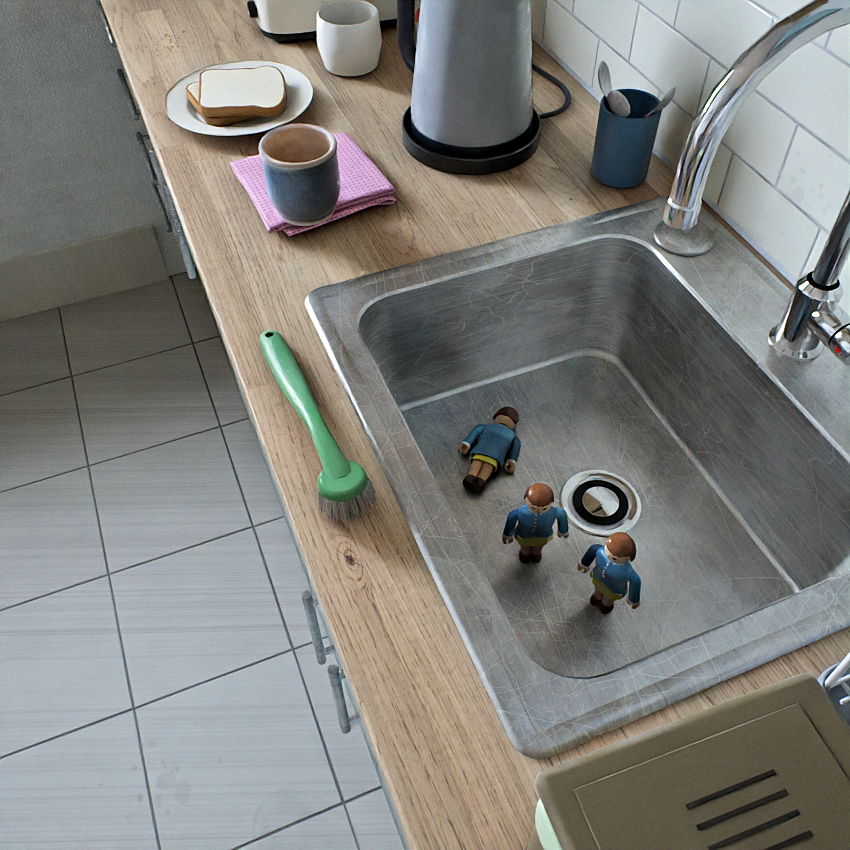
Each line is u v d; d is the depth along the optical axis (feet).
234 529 5.865
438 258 3.064
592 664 2.652
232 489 6.088
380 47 3.934
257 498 6.038
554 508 2.693
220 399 6.658
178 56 4.099
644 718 1.977
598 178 3.377
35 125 6.248
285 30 4.116
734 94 1.844
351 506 2.308
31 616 5.440
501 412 3.220
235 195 3.346
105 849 4.539
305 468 2.460
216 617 5.429
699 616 2.758
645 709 1.980
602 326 3.460
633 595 2.582
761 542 2.932
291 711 5.026
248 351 2.775
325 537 2.305
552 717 1.971
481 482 3.053
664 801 1.340
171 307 7.364
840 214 2.385
